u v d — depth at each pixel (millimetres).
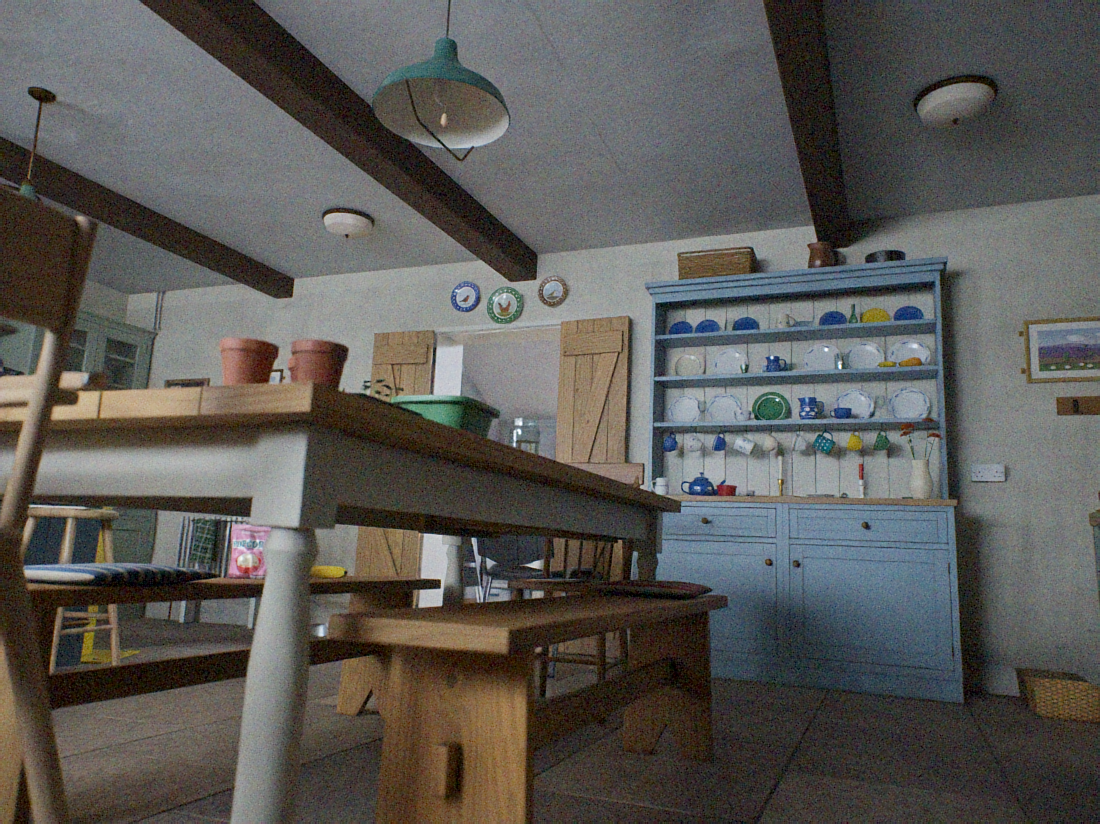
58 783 925
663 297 4739
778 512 4095
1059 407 4124
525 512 1839
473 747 1238
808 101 3217
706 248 4962
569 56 3248
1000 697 3924
